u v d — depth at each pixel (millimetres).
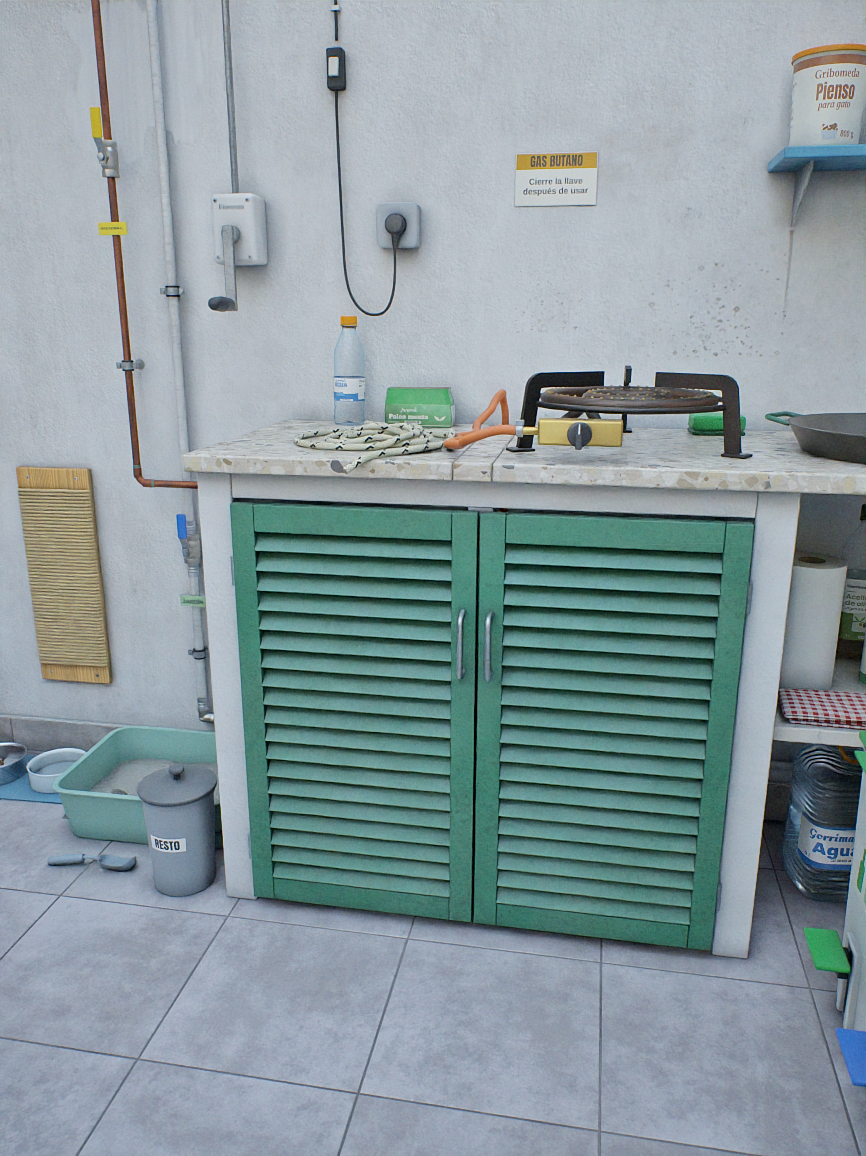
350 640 1502
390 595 1454
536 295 1771
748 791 1456
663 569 1361
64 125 1848
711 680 1399
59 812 1992
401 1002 1443
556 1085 1288
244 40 1741
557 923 1562
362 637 1501
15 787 2088
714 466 1332
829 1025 1398
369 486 1433
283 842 1621
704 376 1424
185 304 1903
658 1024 1399
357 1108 1250
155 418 1985
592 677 1442
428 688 1495
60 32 1799
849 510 1773
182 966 1522
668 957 1545
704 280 1709
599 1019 1410
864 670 1592
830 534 1792
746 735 1432
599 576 1393
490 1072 1310
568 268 1747
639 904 1537
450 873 1574
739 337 1724
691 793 1453
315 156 1775
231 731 1602
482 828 1538
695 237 1691
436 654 1471
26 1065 1321
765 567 1355
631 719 1449
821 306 1684
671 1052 1346
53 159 1871
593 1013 1421
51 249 1924
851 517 1776
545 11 1635
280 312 1871
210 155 1811
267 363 1905
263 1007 1432
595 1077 1302
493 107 1694
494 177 1726
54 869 1787
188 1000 1446
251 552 1477
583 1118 1235
